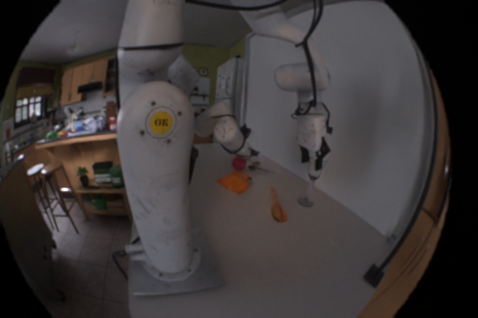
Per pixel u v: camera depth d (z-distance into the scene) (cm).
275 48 78.0
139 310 15.3
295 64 29.6
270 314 17.2
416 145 17.7
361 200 41.5
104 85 236.7
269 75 89.6
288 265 28.1
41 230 49.2
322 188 61.3
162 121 14.7
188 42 272.5
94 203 126.2
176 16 12.2
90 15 70.8
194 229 37.6
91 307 40.0
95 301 47.1
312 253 30.5
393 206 27.0
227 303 20.1
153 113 14.0
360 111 39.6
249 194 57.8
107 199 129.5
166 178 17.7
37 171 73.5
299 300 19.0
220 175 71.9
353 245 29.5
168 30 12.4
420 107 12.7
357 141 43.1
